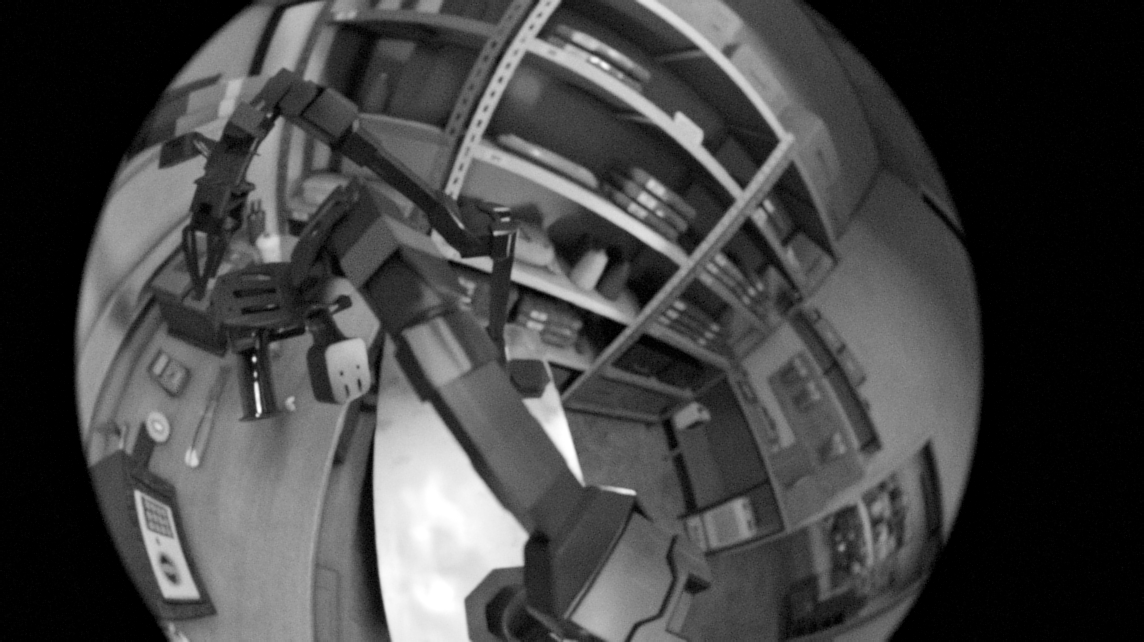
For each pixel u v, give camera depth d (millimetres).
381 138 858
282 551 235
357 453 961
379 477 444
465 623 335
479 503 503
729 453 1897
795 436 1380
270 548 225
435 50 431
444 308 138
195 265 108
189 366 267
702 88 622
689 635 1069
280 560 224
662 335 1326
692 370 1664
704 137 878
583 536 127
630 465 1865
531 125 907
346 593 603
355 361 192
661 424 2340
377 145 195
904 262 503
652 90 738
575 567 116
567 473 148
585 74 478
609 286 1180
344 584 622
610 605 112
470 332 150
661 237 956
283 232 740
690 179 1037
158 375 185
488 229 317
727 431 1978
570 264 1267
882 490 1888
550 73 680
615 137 944
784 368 1581
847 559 1965
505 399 147
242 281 126
